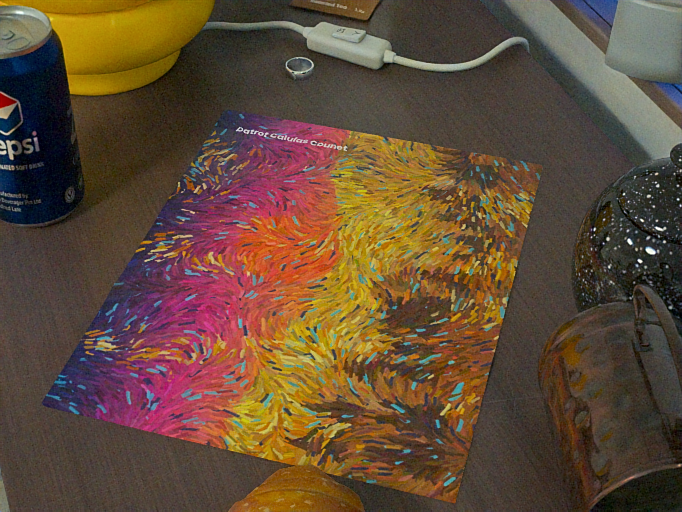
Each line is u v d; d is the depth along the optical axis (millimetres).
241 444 606
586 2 910
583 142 802
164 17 786
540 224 739
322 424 617
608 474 508
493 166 780
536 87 850
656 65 799
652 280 605
